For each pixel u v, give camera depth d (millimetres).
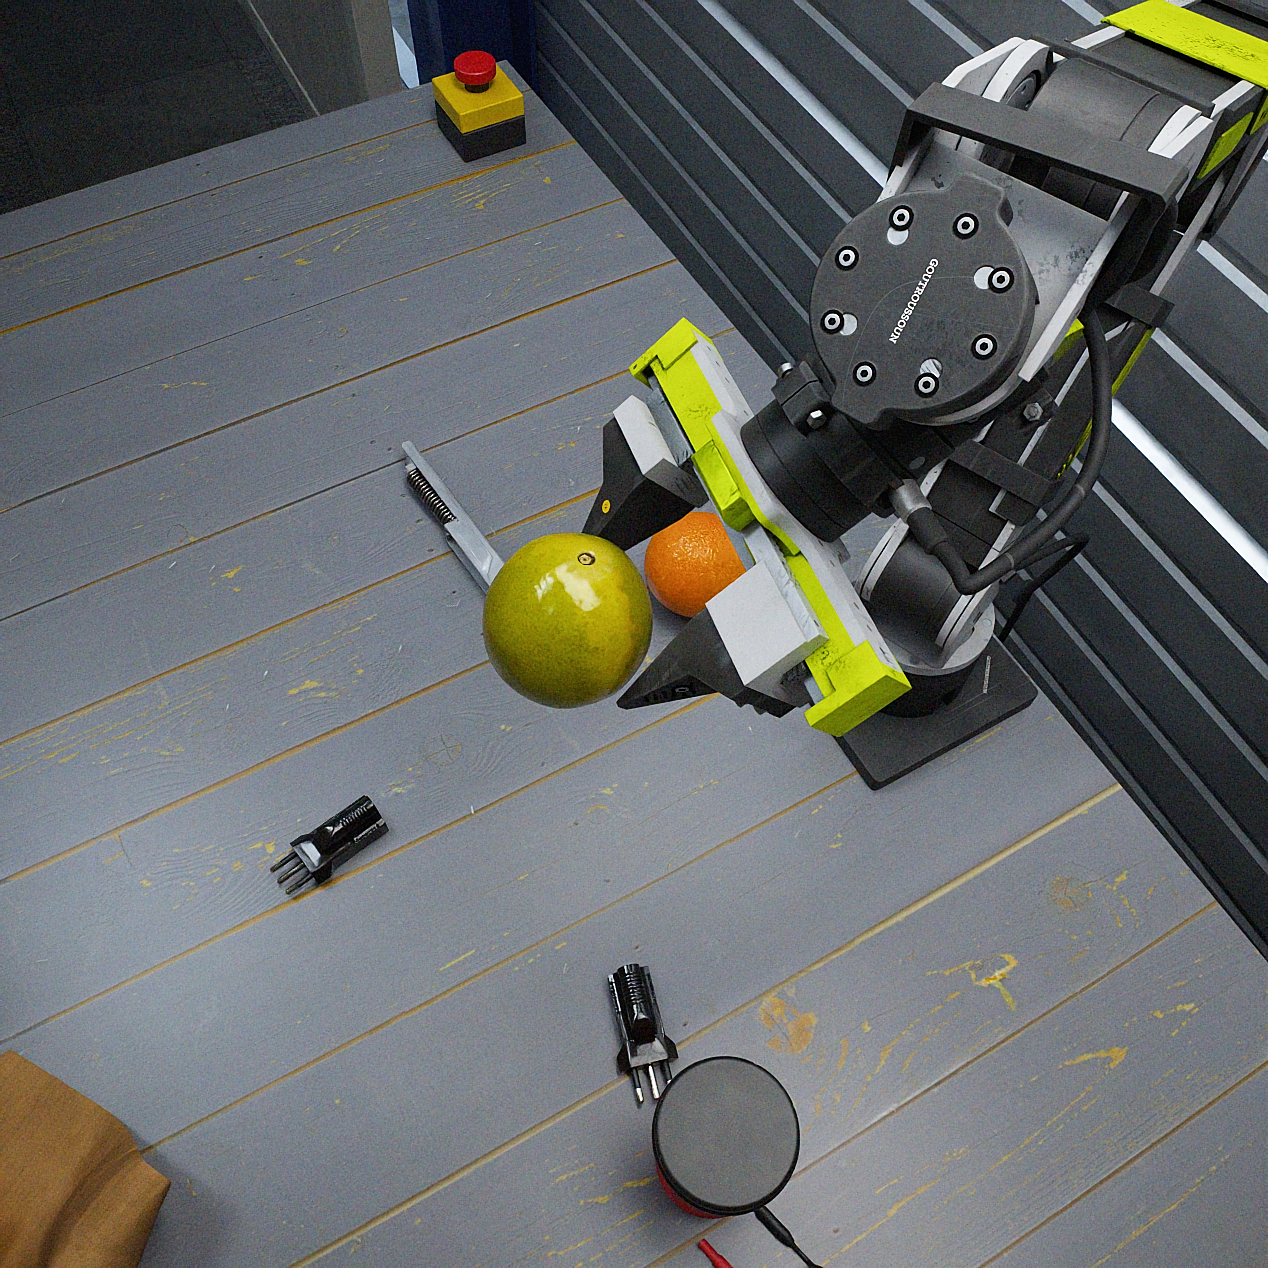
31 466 883
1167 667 1026
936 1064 660
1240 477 863
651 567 780
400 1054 657
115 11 2668
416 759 757
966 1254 608
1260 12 497
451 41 1796
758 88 1259
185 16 2659
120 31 2623
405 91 1152
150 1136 631
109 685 782
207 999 671
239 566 837
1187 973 691
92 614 812
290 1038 661
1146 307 559
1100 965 692
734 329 978
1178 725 1044
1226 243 791
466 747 763
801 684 395
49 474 879
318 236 1032
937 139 346
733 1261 604
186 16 2659
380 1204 615
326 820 733
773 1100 529
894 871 722
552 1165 628
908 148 340
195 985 675
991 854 729
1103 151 308
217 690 782
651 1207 617
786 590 388
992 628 722
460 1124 638
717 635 402
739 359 959
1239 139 430
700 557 761
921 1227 614
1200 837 1078
